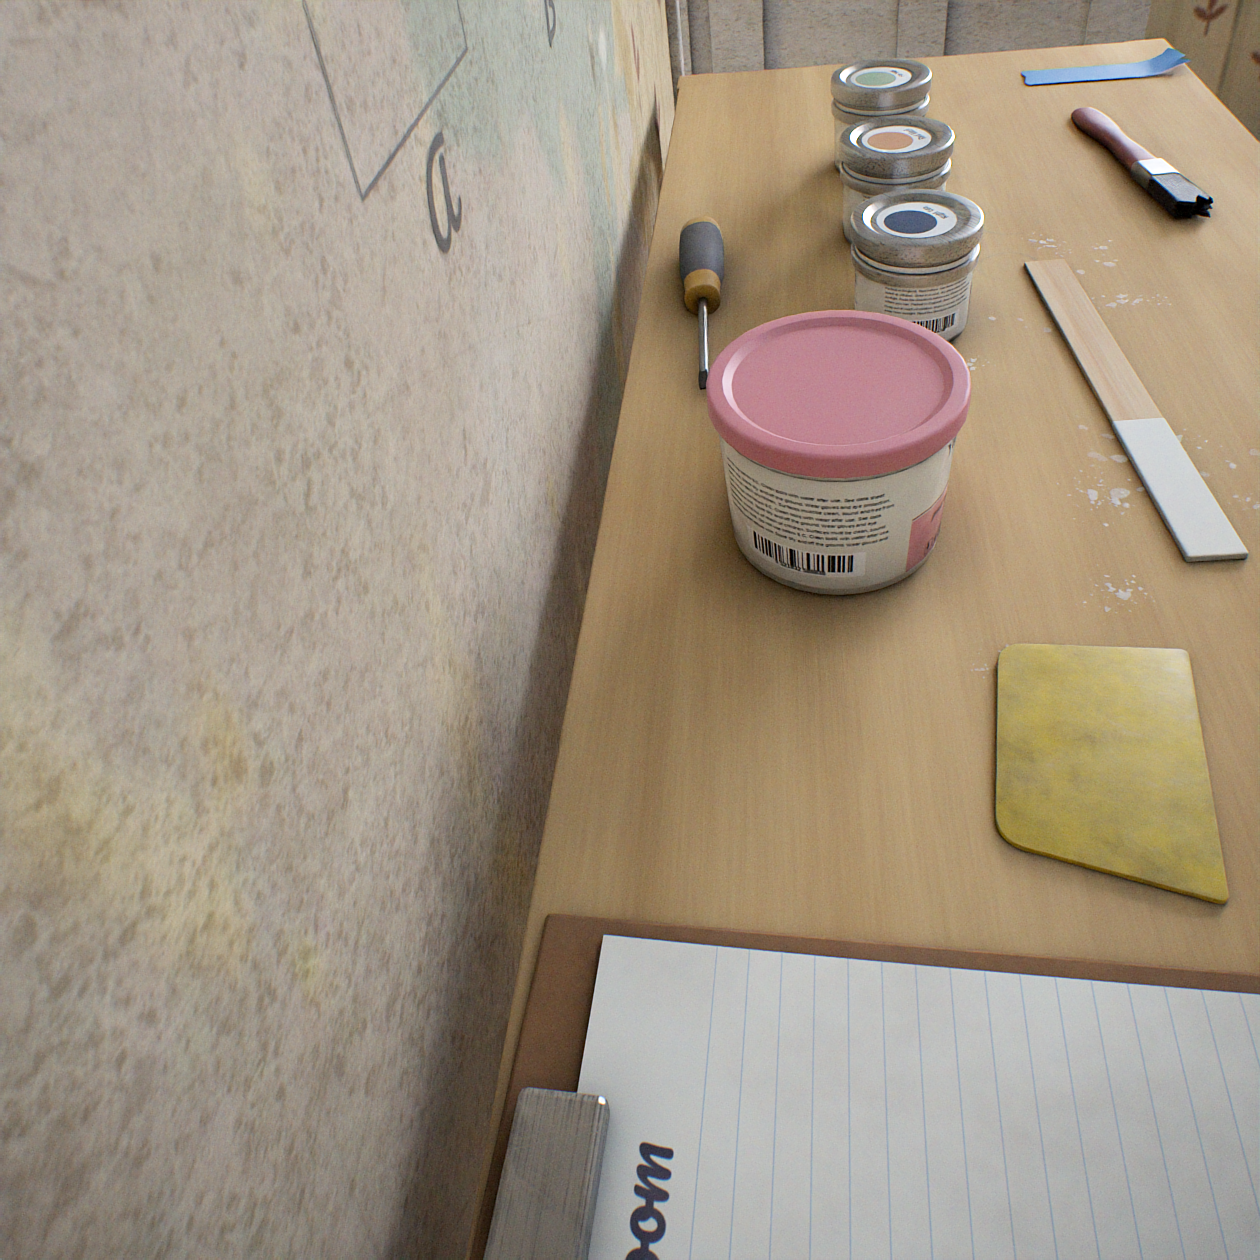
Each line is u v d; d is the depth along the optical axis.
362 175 0.329
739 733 0.452
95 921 0.195
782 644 0.489
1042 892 0.383
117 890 0.202
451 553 0.406
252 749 0.253
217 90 0.245
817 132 0.964
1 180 0.176
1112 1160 0.312
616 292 0.826
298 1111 0.272
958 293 0.647
